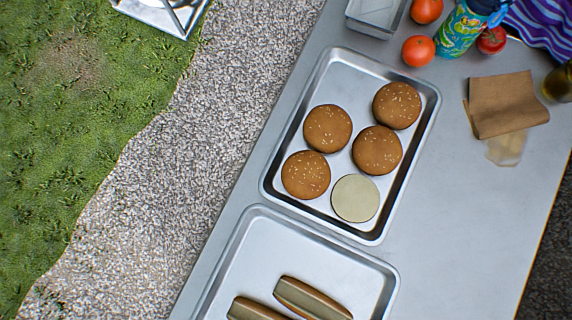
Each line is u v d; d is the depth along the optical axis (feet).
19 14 6.091
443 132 2.611
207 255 2.469
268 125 2.632
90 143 5.672
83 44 5.981
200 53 5.922
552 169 2.555
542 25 2.743
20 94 5.794
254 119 5.709
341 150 2.587
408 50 2.550
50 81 5.867
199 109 5.747
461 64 2.705
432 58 2.591
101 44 5.978
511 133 2.605
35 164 5.619
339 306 2.265
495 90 2.586
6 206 5.504
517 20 2.698
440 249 2.462
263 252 2.463
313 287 2.351
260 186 2.469
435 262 2.447
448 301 2.401
